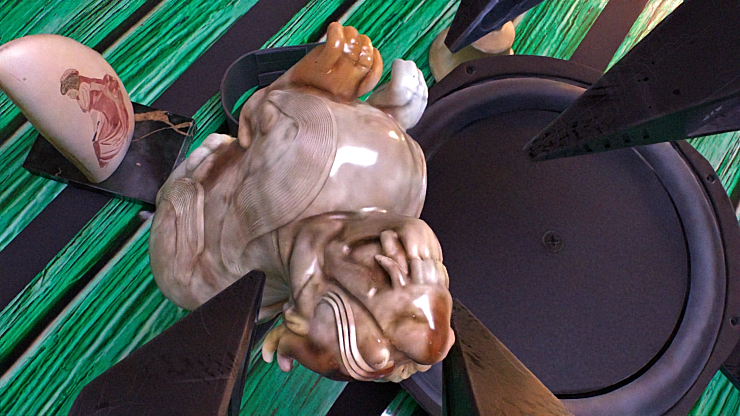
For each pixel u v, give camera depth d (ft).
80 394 0.320
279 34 1.620
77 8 1.566
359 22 1.666
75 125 1.136
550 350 1.011
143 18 1.582
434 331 0.394
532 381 0.410
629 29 1.785
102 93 1.188
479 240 1.059
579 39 1.748
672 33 0.392
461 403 0.401
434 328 0.394
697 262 1.094
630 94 0.411
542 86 1.158
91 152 1.238
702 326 1.040
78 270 1.350
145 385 0.336
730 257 1.115
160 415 0.317
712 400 1.444
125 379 0.338
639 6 1.820
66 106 1.084
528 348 1.007
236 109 1.531
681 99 0.387
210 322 0.406
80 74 1.098
